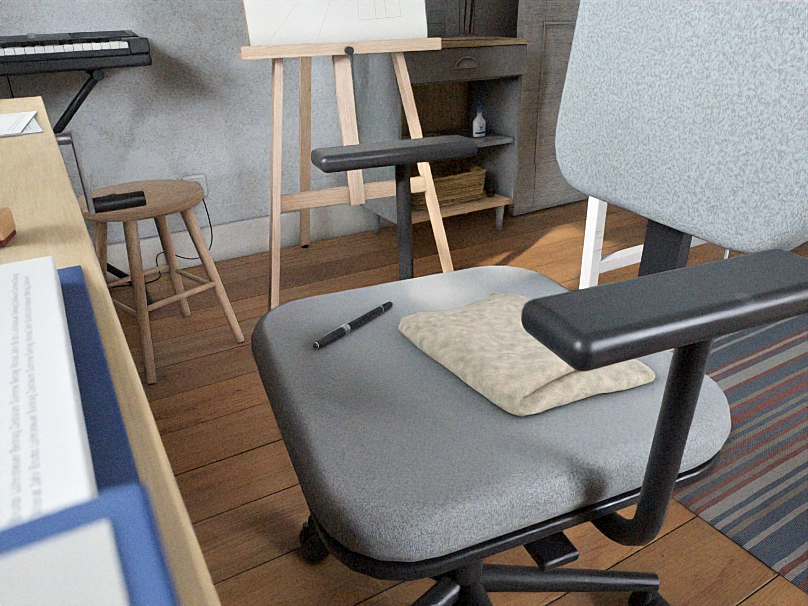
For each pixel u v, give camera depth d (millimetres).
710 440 581
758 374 1555
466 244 2492
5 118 821
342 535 500
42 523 56
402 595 999
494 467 530
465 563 519
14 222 369
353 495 505
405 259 950
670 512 1147
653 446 486
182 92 2121
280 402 643
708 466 606
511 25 2679
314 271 2271
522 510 512
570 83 839
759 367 1585
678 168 682
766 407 1426
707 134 642
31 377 186
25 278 259
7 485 143
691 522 1123
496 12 2619
